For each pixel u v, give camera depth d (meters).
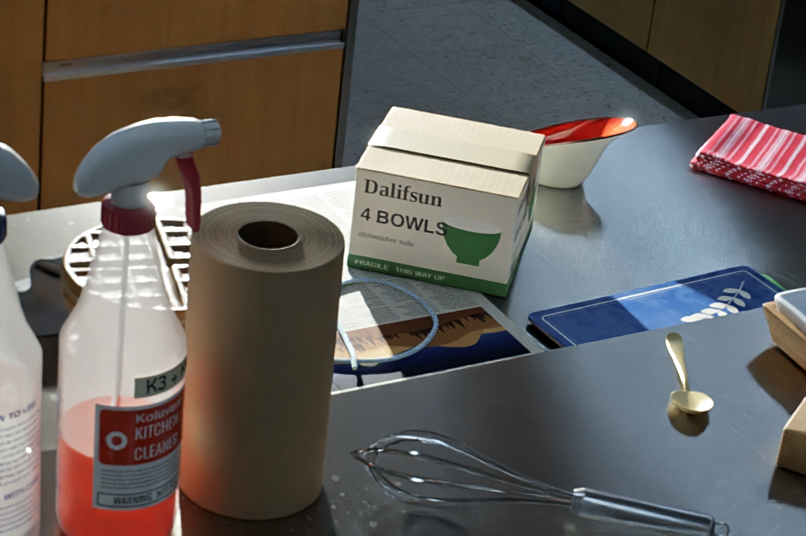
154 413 1.348
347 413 1.594
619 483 1.553
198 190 1.333
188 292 1.412
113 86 3.538
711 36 4.825
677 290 2.148
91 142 3.563
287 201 2.241
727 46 4.779
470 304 2.085
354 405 1.606
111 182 1.290
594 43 5.334
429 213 2.081
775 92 4.686
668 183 2.408
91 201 3.615
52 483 1.456
